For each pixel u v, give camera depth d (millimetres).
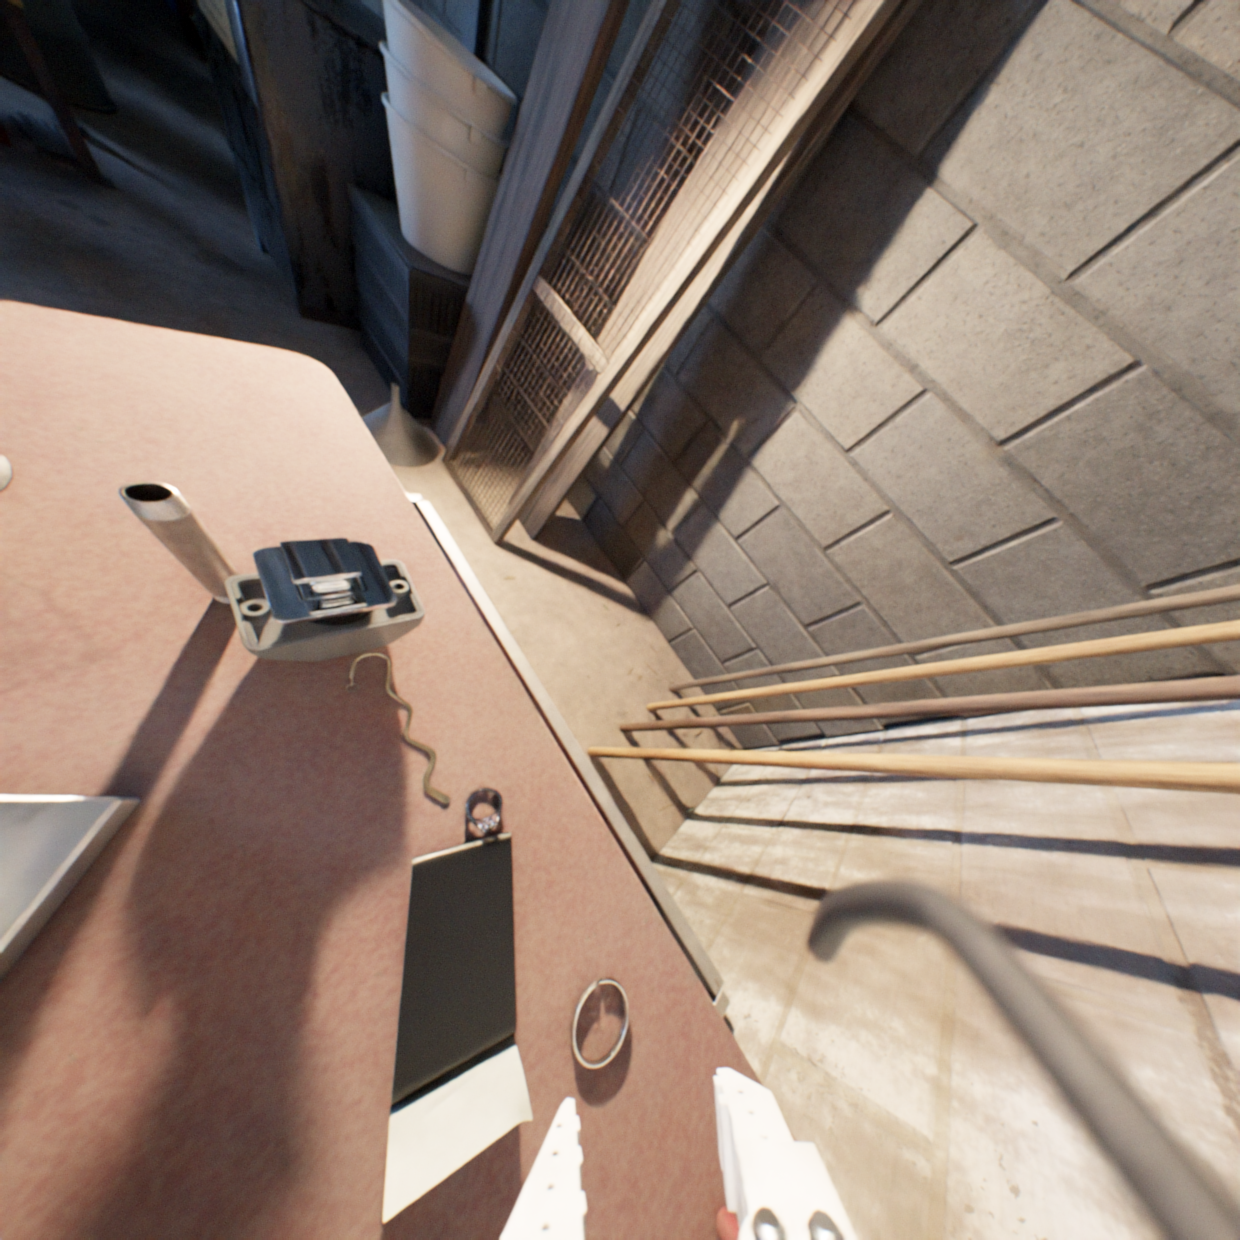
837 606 1011
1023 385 647
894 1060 395
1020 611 753
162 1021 127
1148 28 476
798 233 790
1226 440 534
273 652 172
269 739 178
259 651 166
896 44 614
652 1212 163
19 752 140
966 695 872
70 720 150
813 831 806
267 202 1214
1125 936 391
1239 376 510
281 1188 123
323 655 199
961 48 573
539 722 252
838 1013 463
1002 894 491
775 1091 423
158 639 176
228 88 1108
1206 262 499
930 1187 312
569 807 234
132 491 134
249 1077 130
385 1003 155
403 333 1224
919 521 818
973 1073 358
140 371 235
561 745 582
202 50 2107
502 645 612
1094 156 528
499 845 198
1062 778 352
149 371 238
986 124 581
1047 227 575
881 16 537
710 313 978
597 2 705
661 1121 180
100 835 134
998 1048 364
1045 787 607
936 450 757
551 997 183
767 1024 494
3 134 1158
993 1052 363
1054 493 666
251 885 152
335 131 1091
